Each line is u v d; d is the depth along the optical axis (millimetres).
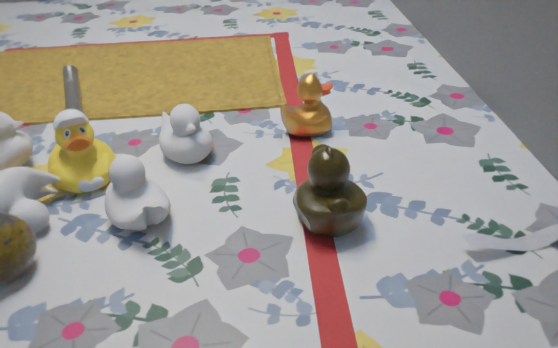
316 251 507
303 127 674
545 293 452
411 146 668
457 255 496
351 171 624
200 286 473
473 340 414
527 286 460
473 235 495
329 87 675
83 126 584
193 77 872
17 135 637
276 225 543
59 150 604
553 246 502
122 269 495
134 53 978
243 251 511
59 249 523
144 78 875
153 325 437
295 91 820
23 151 636
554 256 490
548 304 442
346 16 1140
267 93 808
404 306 445
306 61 926
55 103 804
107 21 1170
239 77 865
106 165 603
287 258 500
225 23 1128
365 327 428
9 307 460
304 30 1070
